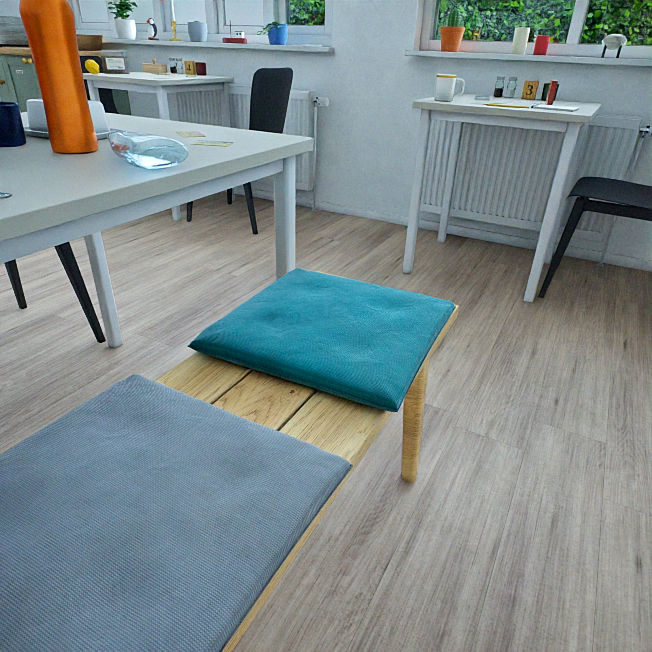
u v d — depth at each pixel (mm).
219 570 471
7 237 555
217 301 2035
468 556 1045
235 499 542
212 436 626
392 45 2614
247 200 2706
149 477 560
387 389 739
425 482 1220
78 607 437
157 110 3537
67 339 1741
